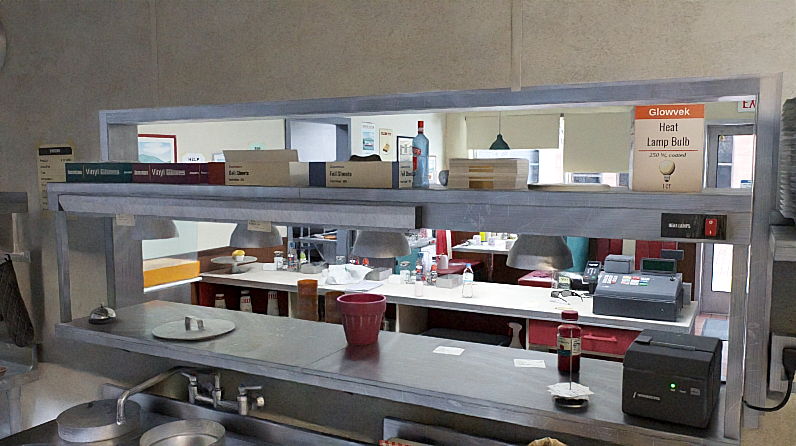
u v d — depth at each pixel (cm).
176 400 217.5
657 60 143.4
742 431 141.7
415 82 171.0
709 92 138.8
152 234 205.5
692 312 350.2
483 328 419.2
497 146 748.3
